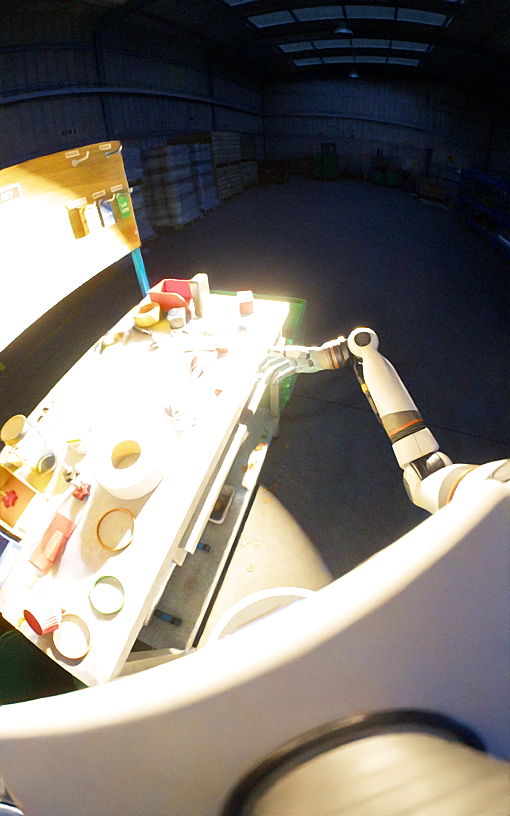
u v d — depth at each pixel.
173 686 0.069
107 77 3.087
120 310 2.746
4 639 0.544
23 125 2.379
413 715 0.051
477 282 3.068
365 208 5.816
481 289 2.926
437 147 8.642
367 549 1.190
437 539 0.096
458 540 0.093
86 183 0.660
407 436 0.499
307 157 11.392
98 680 0.329
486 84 4.290
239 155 6.331
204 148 4.714
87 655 0.357
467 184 5.717
